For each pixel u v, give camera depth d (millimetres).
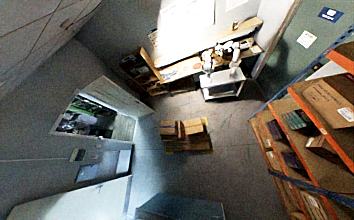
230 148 1969
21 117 1193
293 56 1315
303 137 955
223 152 1992
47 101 1460
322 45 968
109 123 4324
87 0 692
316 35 998
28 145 1202
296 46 1240
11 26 296
